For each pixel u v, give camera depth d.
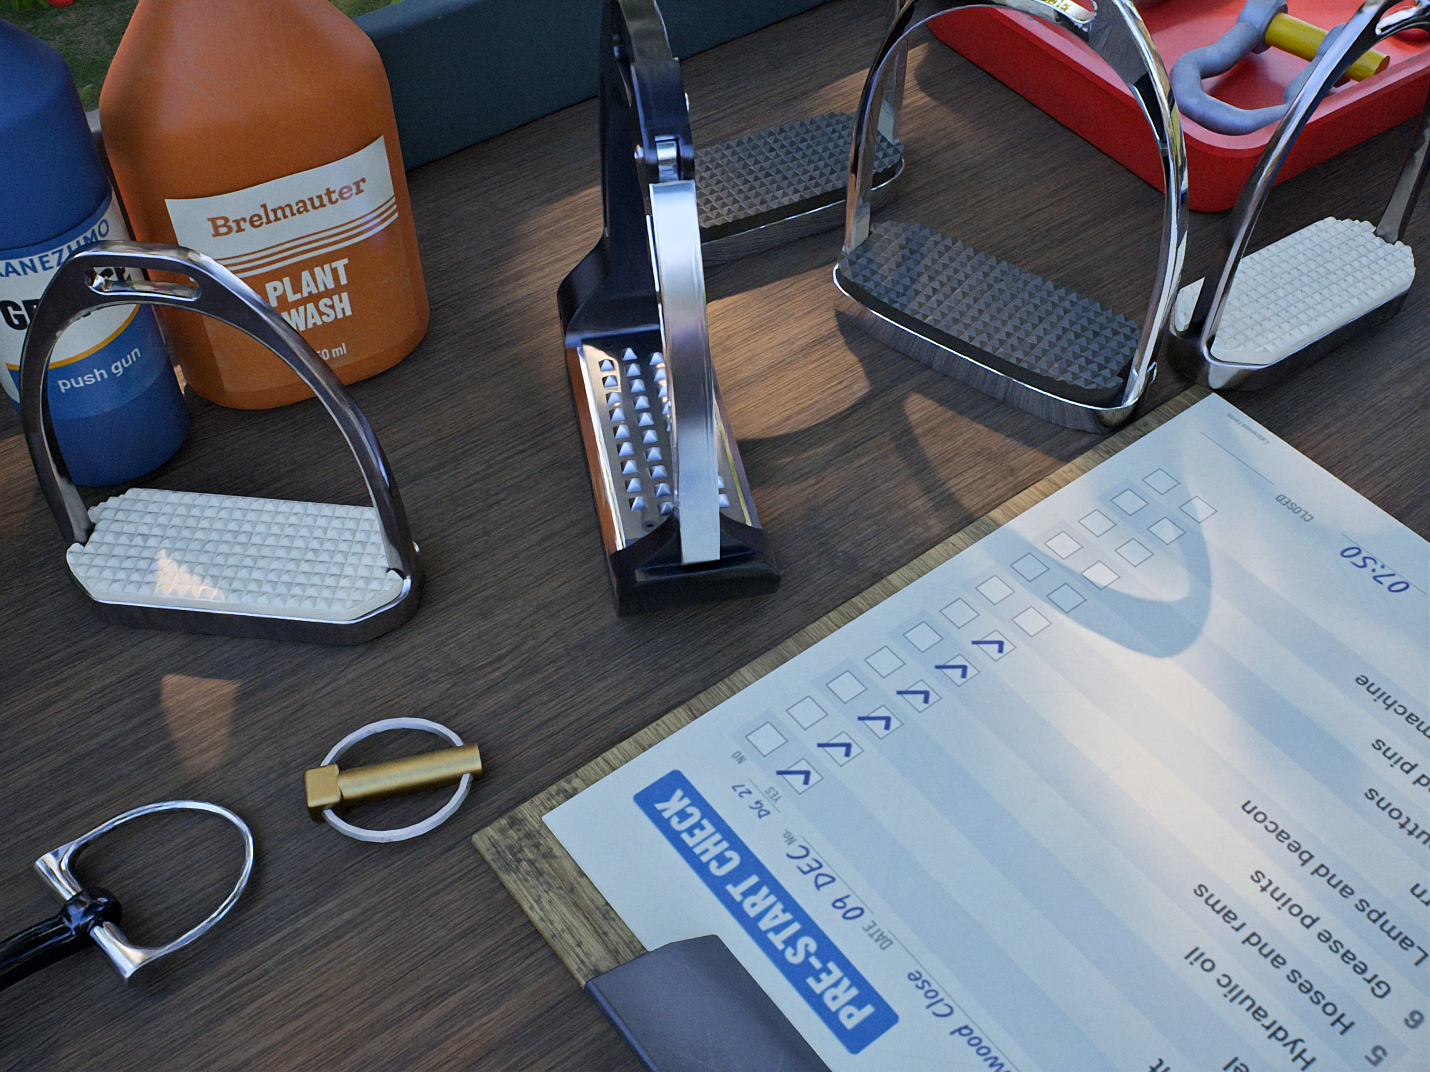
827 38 0.757
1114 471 0.557
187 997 0.433
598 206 0.669
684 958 0.419
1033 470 0.565
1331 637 0.507
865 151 0.584
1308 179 0.681
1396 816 0.463
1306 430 0.578
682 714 0.490
